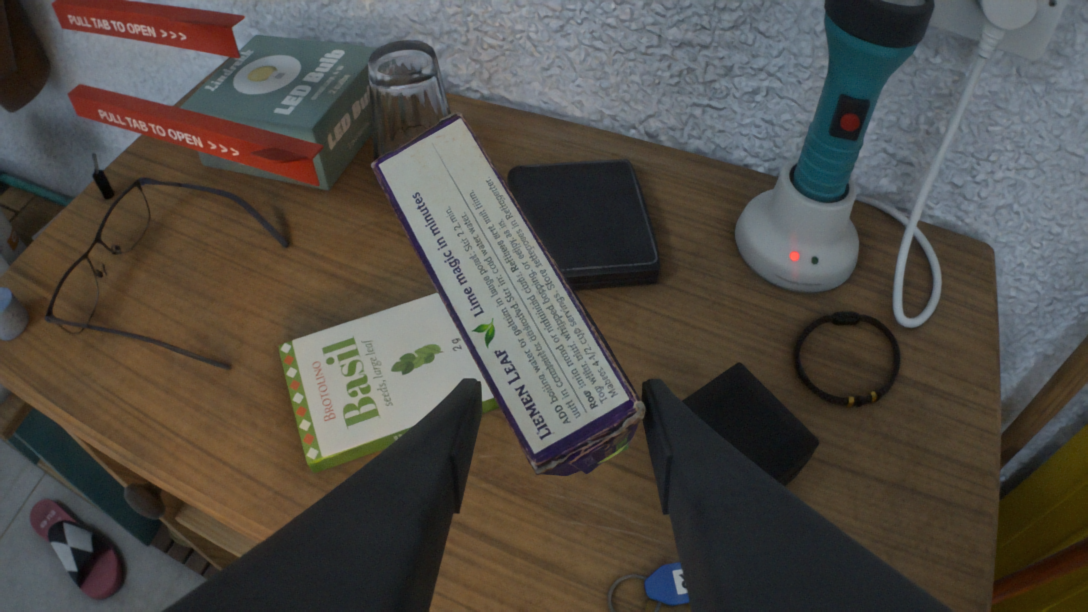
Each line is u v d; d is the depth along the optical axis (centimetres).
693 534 10.6
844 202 43.1
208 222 50.7
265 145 41.8
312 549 9.6
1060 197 45.6
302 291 46.4
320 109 49.4
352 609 8.3
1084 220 45.8
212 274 47.4
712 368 42.7
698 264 48.1
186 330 44.3
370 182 53.3
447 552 35.4
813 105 49.7
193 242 49.4
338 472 38.2
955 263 48.5
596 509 37.0
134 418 39.9
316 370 40.8
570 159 55.0
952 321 45.0
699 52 50.4
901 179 51.2
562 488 37.8
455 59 59.8
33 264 48.2
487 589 34.2
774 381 42.1
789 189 43.8
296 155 40.7
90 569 111.7
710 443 13.3
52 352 42.9
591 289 46.6
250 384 41.7
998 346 43.8
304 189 52.9
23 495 122.2
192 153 56.1
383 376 40.6
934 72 43.6
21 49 76.1
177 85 76.9
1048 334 55.1
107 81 82.0
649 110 56.2
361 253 48.6
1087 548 41.4
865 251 49.1
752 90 50.9
